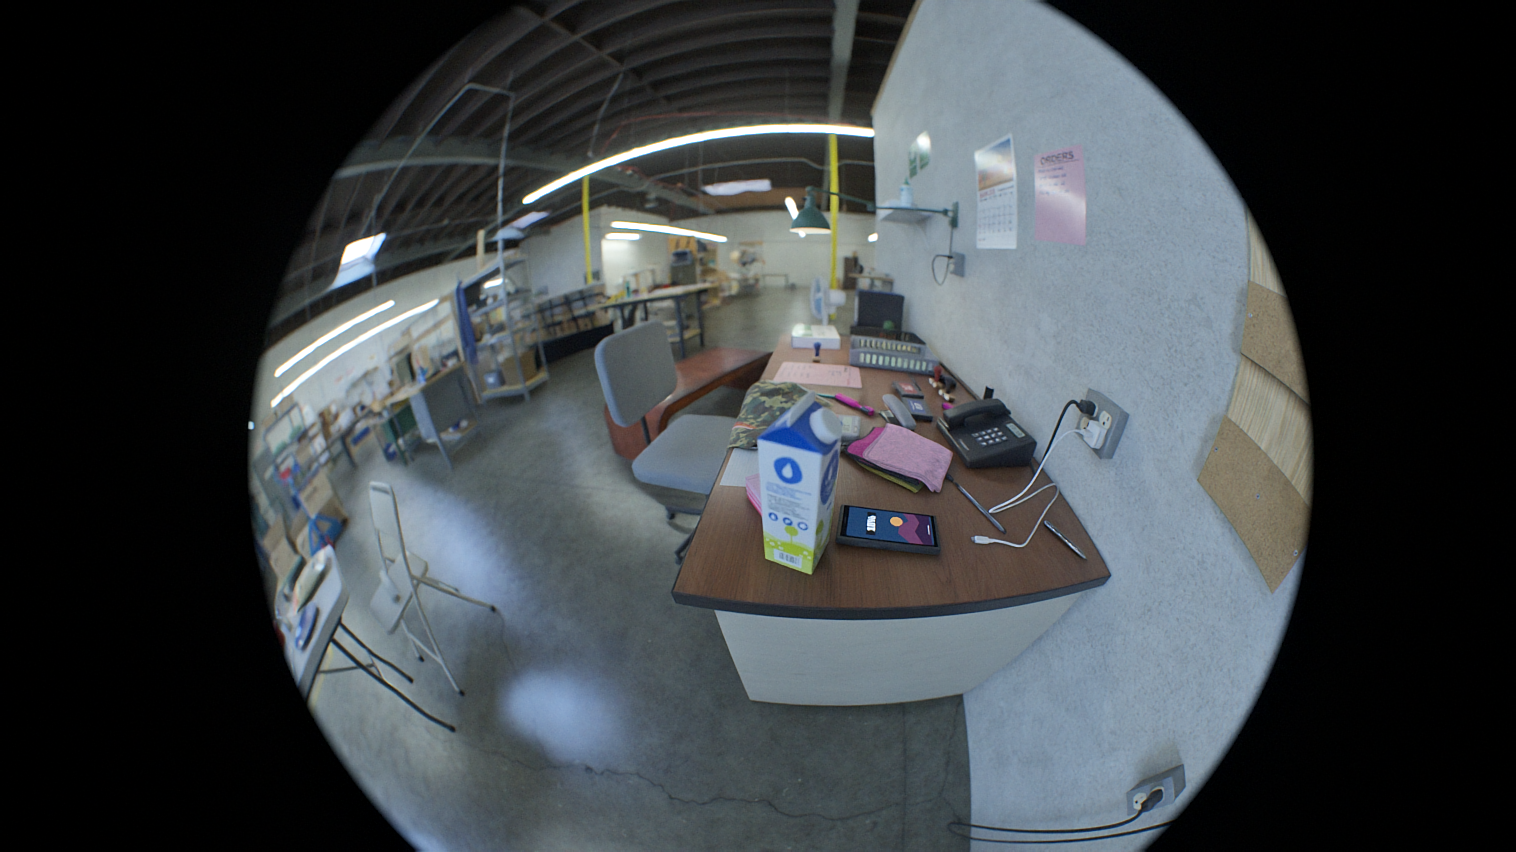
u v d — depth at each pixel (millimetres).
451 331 6758
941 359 1334
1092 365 415
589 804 410
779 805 523
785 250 15025
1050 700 379
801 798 544
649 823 413
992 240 713
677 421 1409
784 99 3025
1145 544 261
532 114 1387
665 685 861
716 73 2048
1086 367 436
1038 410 641
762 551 455
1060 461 551
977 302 920
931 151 917
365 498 1335
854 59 1524
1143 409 282
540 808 315
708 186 9048
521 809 271
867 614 376
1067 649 398
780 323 5841
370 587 645
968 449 634
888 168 1705
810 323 5858
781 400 790
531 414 2768
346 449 1665
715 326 5789
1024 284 614
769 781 597
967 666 558
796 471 334
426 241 2966
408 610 716
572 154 3450
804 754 677
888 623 426
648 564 1312
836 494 558
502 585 1079
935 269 1270
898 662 523
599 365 916
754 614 396
